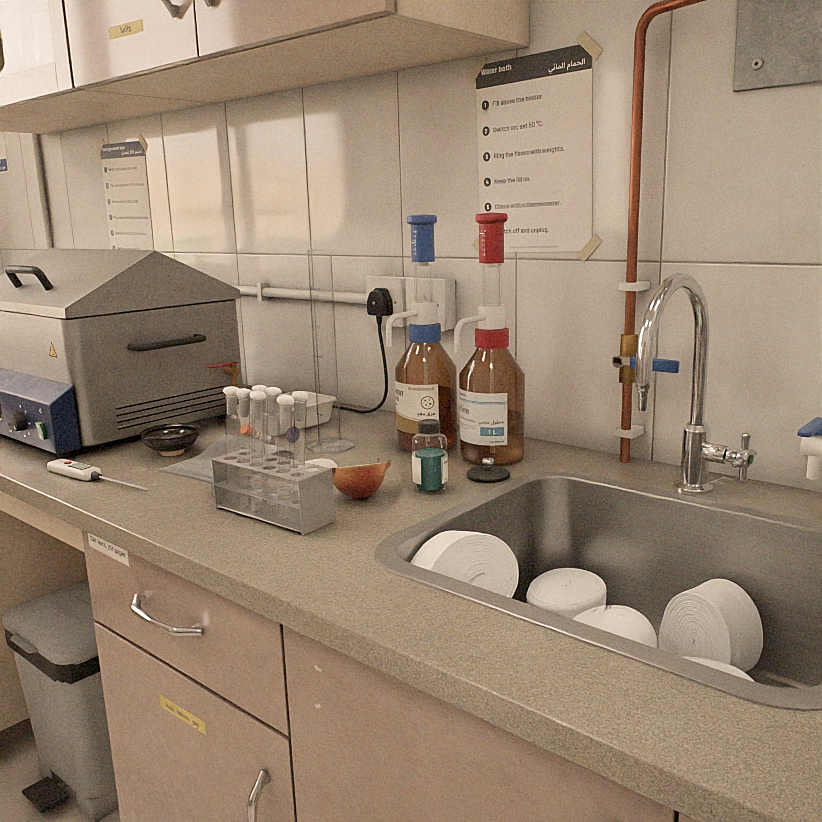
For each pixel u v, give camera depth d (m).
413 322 1.276
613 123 1.164
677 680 0.657
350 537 0.967
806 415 1.069
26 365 1.400
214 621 0.969
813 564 0.952
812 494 1.067
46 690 1.730
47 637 1.687
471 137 1.328
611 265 1.210
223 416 1.556
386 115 1.437
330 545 0.945
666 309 1.167
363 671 0.800
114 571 1.120
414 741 0.770
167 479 1.201
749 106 1.039
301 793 0.918
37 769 1.931
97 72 1.438
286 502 0.990
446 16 1.073
